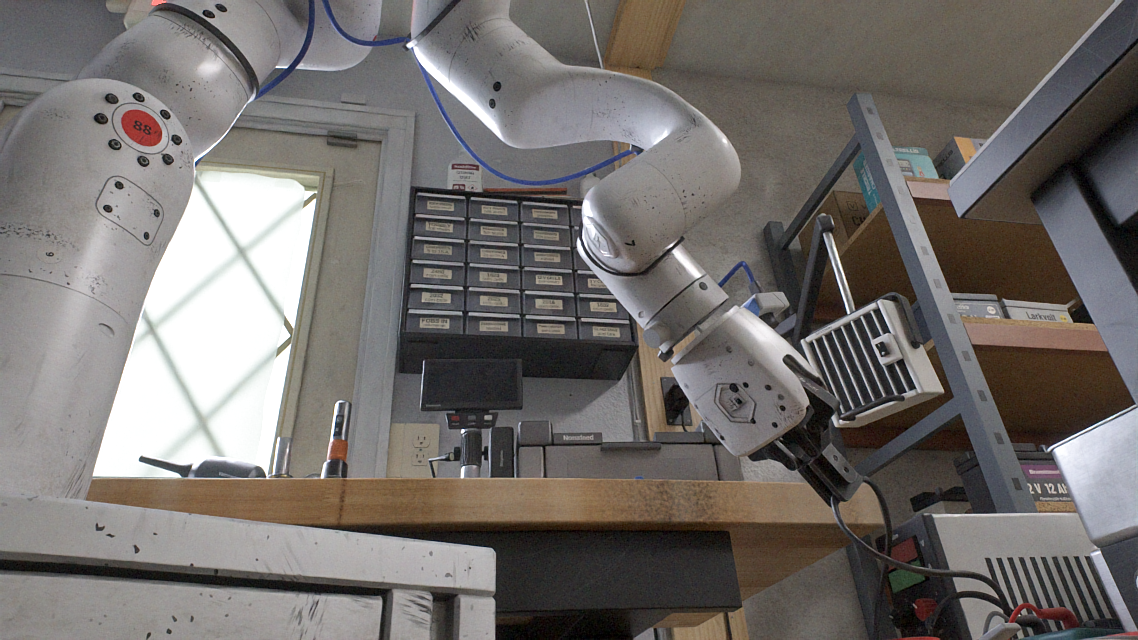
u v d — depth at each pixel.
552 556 0.720
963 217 0.366
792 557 0.883
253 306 1.675
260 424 1.536
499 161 2.018
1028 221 0.370
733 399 0.613
